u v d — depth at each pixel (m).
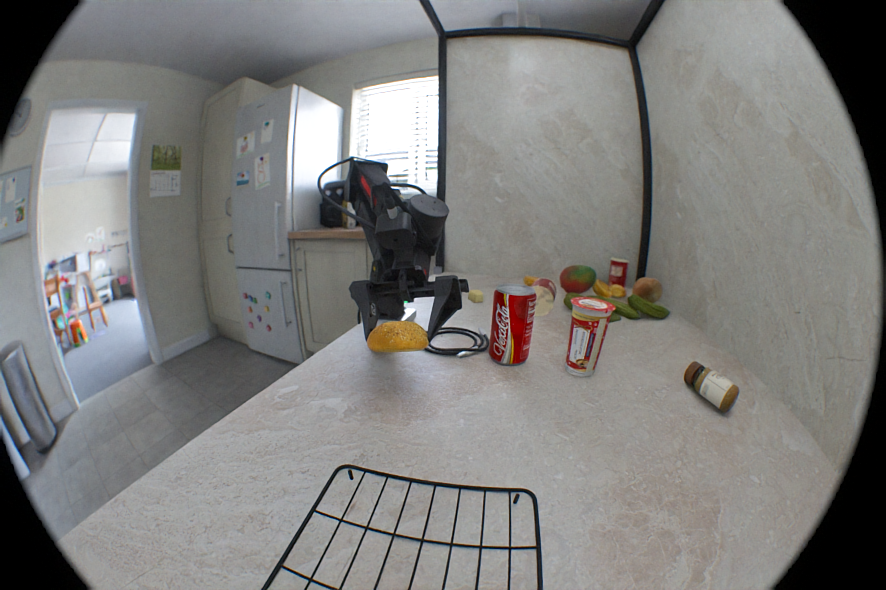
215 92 1.571
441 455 0.244
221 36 0.969
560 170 0.910
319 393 0.335
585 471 0.204
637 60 0.644
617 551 0.113
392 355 0.450
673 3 0.264
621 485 0.176
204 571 0.076
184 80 1.210
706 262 0.481
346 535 0.150
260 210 1.501
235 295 1.807
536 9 1.041
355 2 1.037
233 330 2.006
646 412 0.268
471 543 0.149
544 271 1.020
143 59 0.701
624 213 0.870
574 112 0.830
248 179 1.478
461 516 0.174
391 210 0.334
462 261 1.107
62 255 1.568
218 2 0.634
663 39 0.420
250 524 0.137
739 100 0.227
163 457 0.723
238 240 1.616
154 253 1.404
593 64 0.740
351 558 0.131
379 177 0.567
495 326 0.417
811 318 0.123
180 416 1.027
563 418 0.287
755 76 0.139
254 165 1.441
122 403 0.904
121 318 2.118
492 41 0.832
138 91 0.842
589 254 0.951
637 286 0.695
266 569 0.103
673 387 0.305
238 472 0.186
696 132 0.442
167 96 1.126
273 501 0.167
